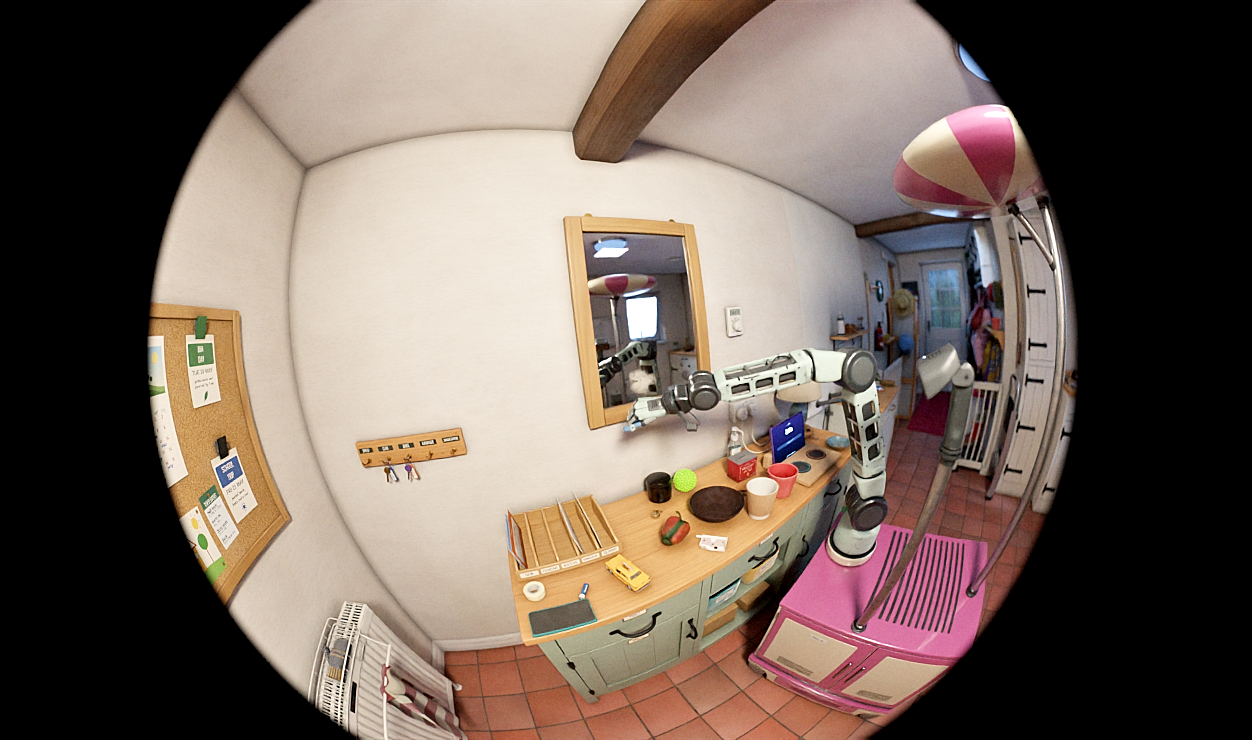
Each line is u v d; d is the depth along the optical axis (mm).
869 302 1891
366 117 392
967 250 1320
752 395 605
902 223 1319
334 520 495
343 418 576
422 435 673
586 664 446
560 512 770
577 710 430
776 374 570
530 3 239
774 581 845
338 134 381
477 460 755
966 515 519
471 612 723
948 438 209
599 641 455
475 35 293
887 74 232
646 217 935
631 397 933
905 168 247
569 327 851
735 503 765
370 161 540
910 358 1984
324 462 535
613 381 904
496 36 317
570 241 810
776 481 743
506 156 729
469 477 745
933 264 2125
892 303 2111
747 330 1158
